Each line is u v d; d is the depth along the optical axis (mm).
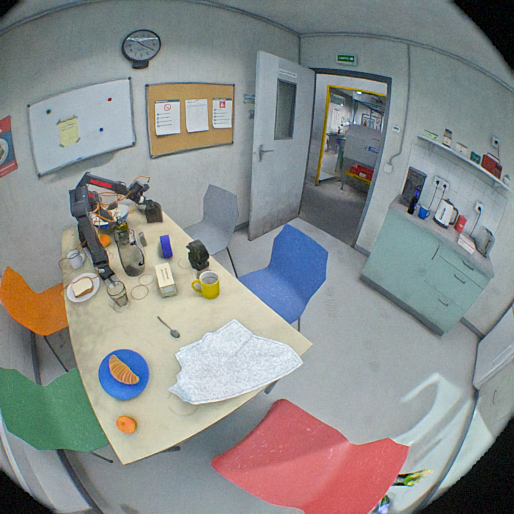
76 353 592
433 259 1212
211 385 523
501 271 793
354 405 980
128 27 772
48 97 738
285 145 2078
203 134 1716
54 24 362
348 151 4003
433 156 1230
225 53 1359
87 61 778
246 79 1644
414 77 977
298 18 1129
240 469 473
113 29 716
